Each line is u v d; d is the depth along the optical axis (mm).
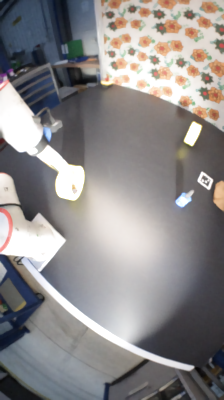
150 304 372
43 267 426
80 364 683
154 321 345
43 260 426
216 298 350
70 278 415
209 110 644
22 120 183
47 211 509
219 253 418
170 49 435
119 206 507
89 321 356
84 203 516
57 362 672
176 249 439
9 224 260
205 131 669
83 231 477
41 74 854
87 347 785
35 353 694
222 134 669
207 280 384
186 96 677
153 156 589
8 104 141
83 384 532
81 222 489
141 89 849
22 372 493
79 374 611
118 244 456
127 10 249
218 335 273
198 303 354
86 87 1679
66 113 758
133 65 684
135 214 493
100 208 506
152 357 279
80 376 597
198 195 512
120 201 514
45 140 271
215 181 535
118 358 726
